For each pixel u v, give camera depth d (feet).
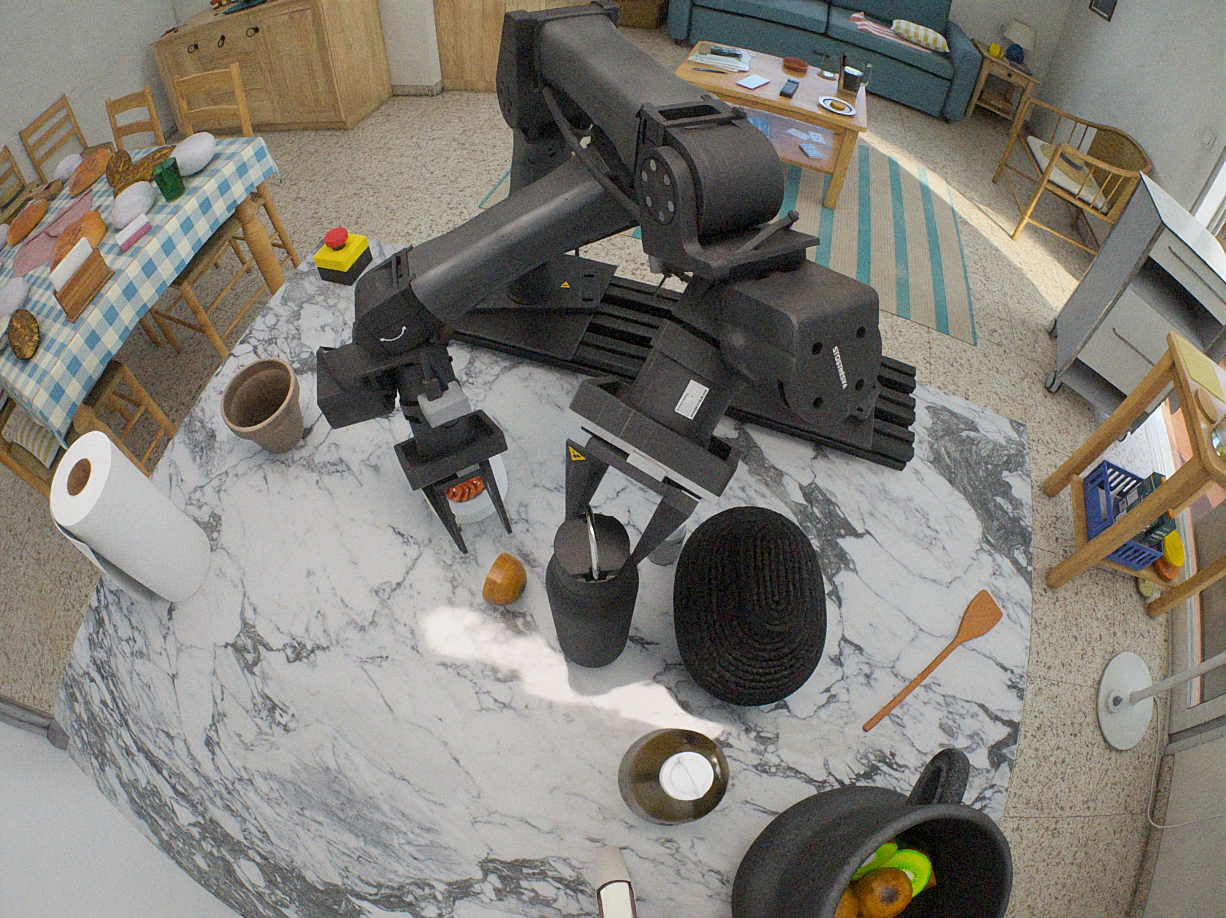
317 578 2.076
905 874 1.193
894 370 2.562
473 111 8.278
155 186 3.428
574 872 1.599
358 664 1.923
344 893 1.468
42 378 2.387
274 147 8.021
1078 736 3.759
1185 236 3.293
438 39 7.869
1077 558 4.140
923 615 2.085
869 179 7.691
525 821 1.686
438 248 1.418
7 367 2.445
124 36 6.046
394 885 1.515
